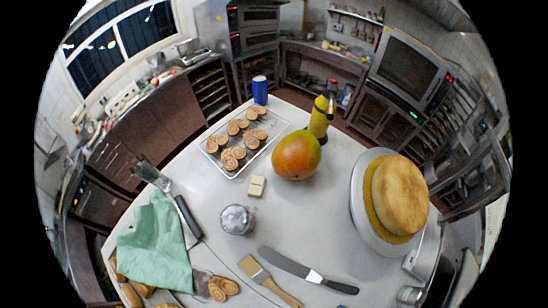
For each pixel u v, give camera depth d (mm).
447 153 845
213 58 1108
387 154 295
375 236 188
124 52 587
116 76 639
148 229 244
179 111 1182
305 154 304
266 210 341
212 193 363
